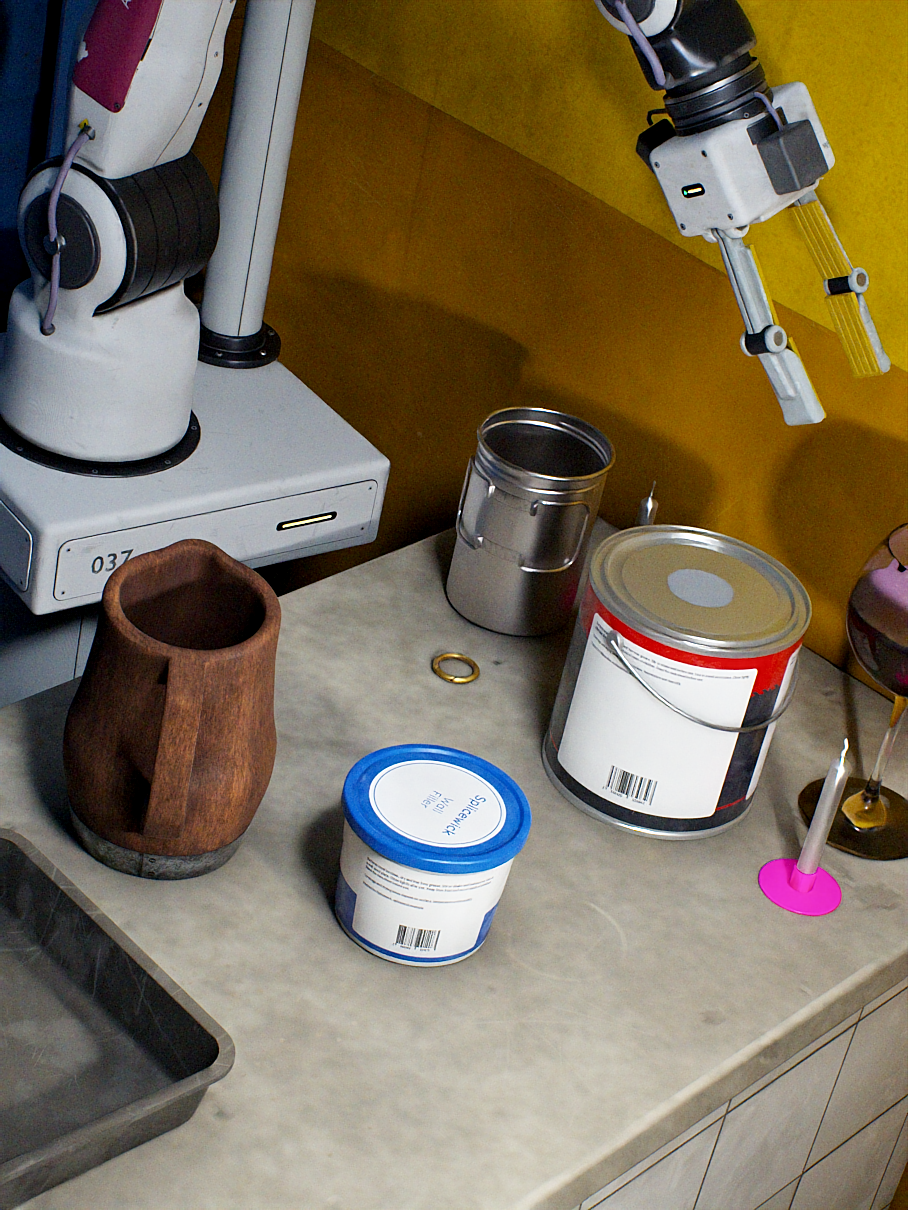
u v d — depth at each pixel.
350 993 1.549
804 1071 1.754
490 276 2.092
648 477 2.040
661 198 1.949
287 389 2.106
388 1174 1.431
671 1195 1.685
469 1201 1.425
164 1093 1.381
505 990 1.577
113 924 1.486
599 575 1.706
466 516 1.887
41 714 1.721
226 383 2.095
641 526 1.762
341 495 2.026
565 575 1.887
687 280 1.955
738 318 1.932
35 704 1.729
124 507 1.910
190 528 1.948
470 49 2.036
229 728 1.548
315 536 2.034
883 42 1.777
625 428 2.041
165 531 1.935
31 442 1.948
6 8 2.273
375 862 1.544
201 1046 1.432
